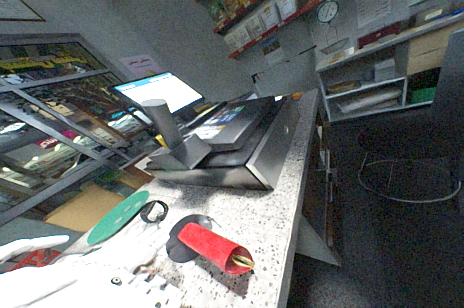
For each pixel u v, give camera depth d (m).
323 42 1.510
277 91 2.071
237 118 0.387
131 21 1.972
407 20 1.228
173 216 0.359
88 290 0.108
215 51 1.928
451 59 0.777
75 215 0.611
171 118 0.225
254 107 0.426
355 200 0.971
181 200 0.404
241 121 0.360
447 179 0.852
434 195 0.815
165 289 0.163
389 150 0.552
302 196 0.280
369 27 1.327
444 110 0.936
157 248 0.176
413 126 0.588
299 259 0.832
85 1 1.643
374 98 1.469
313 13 1.360
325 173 0.720
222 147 0.305
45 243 0.162
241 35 1.502
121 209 0.515
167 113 0.213
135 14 1.885
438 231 0.695
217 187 0.383
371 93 1.557
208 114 0.478
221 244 0.164
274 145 0.314
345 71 1.644
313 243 0.471
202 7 1.604
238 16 1.430
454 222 0.697
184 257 0.245
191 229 0.202
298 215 0.247
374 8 1.233
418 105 1.382
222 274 0.203
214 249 0.162
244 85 2.179
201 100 0.571
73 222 0.605
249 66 1.924
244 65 1.907
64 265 0.140
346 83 1.654
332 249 0.528
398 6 1.187
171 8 1.705
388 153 0.553
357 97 1.665
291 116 0.443
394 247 0.712
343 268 0.726
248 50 1.778
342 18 1.336
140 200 0.511
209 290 0.193
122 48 1.867
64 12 1.499
